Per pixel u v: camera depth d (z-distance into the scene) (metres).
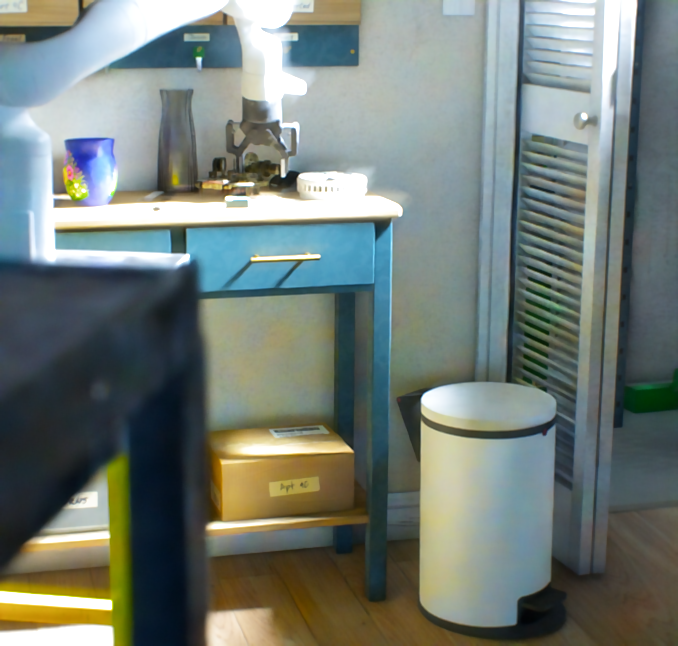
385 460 2.880
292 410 3.144
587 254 2.911
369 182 3.072
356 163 3.056
